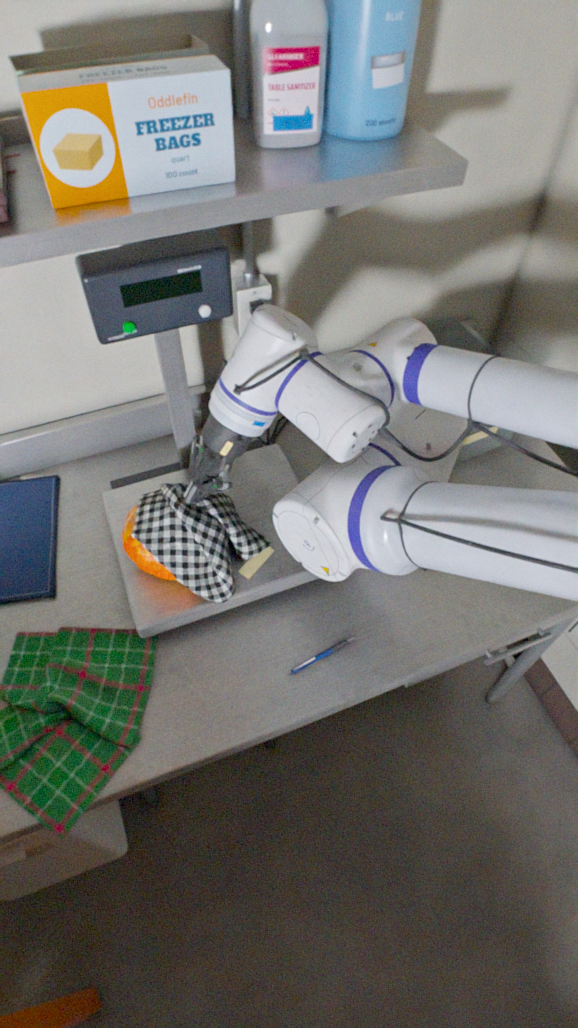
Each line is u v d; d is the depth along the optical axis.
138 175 0.680
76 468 1.244
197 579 0.945
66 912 1.470
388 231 1.152
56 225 0.654
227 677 0.970
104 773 0.869
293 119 0.765
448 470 0.958
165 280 0.818
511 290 1.414
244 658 0.991
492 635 1.024
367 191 0.763
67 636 0.997
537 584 0.608
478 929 1.464
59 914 1.466
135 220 0.678
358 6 0.692
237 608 1.048
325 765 1.710
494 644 1.037
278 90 0.734
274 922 1.469
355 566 0.840
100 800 0.853
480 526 0.645
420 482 0.769
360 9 0.694
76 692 0.923
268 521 1.082
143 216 0.678
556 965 1.415
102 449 1.265
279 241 1.079
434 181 0.789
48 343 1.057
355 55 0.734
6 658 0.981
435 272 1.281
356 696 0.954
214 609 0.990
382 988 1.386
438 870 1.546
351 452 0.771
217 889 1.511
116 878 1.521
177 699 0.945
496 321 1.485
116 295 0.807
